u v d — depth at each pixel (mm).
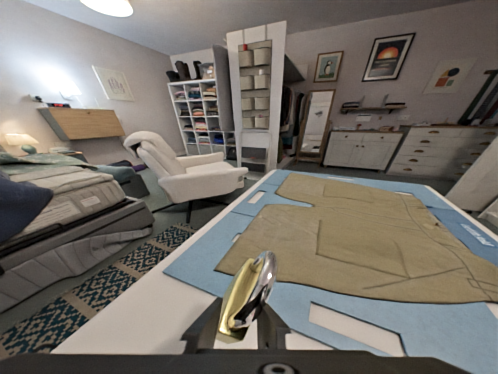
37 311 747
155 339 188
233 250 303
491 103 2036
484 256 292
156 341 187
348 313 208
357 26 2084
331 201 476
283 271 262
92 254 984
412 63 2089
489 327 193
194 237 350
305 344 184
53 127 2011
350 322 203
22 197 696
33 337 657
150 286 248
